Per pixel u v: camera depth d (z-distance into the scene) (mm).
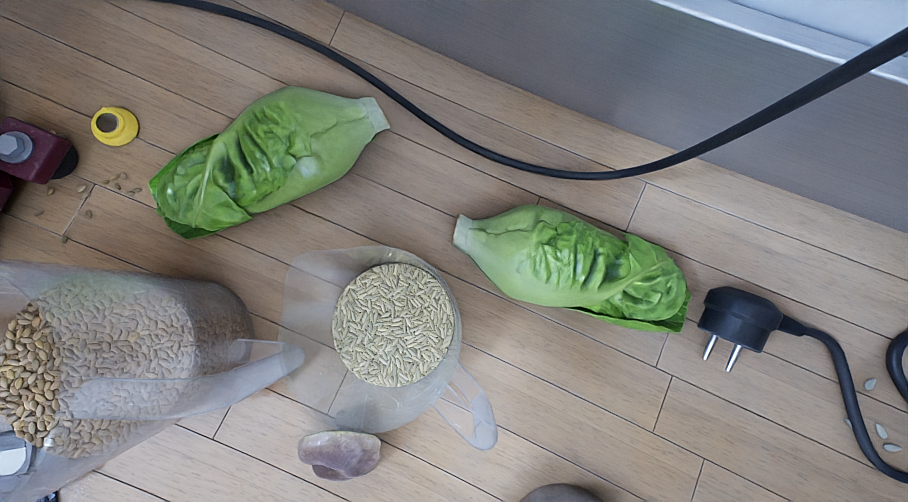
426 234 306
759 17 196
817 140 246
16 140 284
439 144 314
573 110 317
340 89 319
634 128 305
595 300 260
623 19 215
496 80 320
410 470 287
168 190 278
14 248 306
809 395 293
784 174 289
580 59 257
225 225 283
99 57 322
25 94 319
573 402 292
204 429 292
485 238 267
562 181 310
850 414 287
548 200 309
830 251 304
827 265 302
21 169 288
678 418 291
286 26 326
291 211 309
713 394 293
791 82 213
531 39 258
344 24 325
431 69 321
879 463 282
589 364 295
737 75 221
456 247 279
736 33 198
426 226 307
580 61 258
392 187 311
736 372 294
